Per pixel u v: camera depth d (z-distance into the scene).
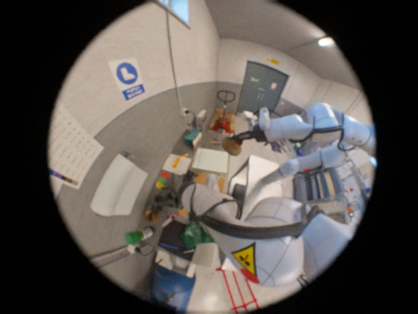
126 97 0.176
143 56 0.127
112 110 0.138
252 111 2.596
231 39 0.729
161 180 0.504
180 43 0.238
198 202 0.106
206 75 1.001
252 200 0.448
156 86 0.314
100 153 0.122
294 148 1.887
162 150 0.563
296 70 0.742
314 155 0.171
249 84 1.814
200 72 0.769
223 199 0.089
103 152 0.135
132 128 0.268
